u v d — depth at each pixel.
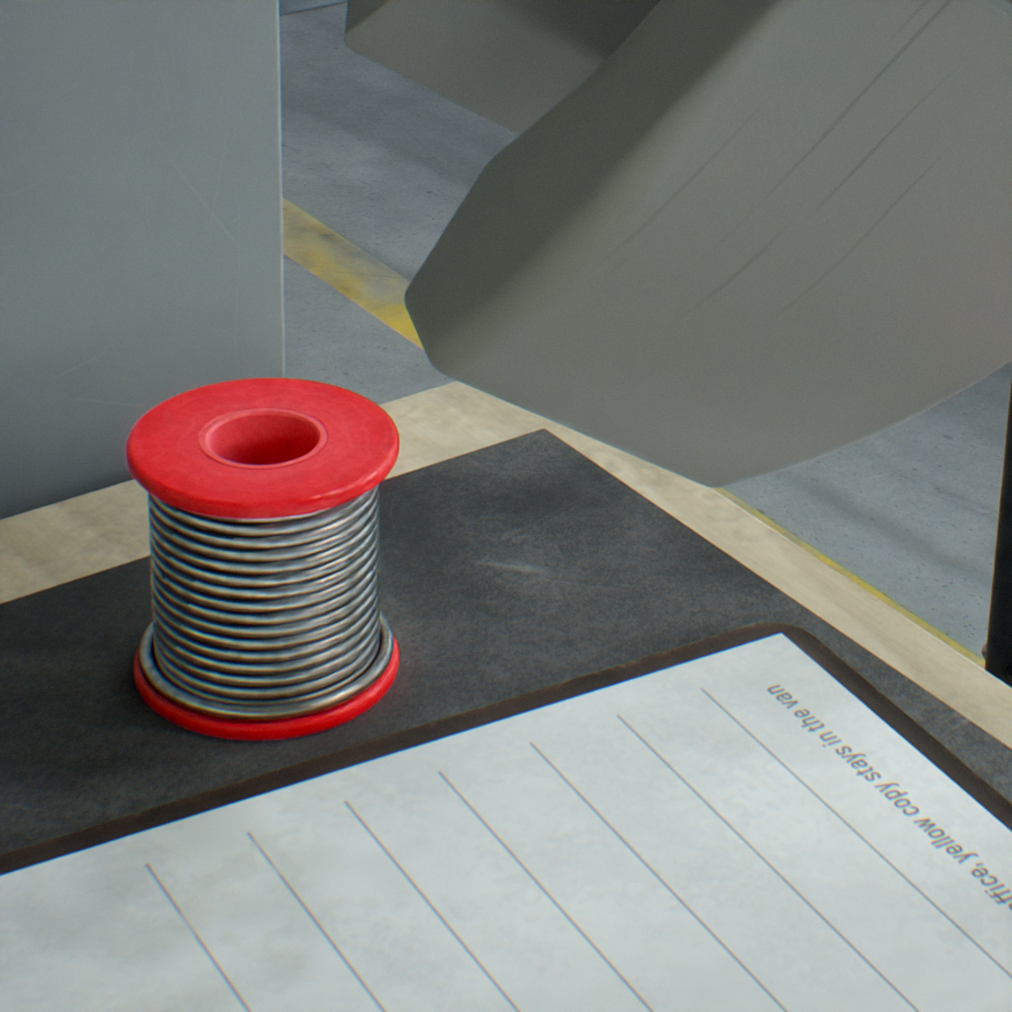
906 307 0.379
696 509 0.723
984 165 0.366
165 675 0.627
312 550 0.607
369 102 3.395
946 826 0.590
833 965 0.547
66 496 0.734
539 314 0.361
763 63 0.340
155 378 0.740
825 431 0.396
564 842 0.580
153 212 0.722
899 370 0.388
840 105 0.349
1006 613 1.900
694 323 0.369
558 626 0.665
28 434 0.721
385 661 0.635
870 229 0.366
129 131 0.710
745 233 0.358
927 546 2.476
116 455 0.740
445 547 0.696
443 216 3.091
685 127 0.342
